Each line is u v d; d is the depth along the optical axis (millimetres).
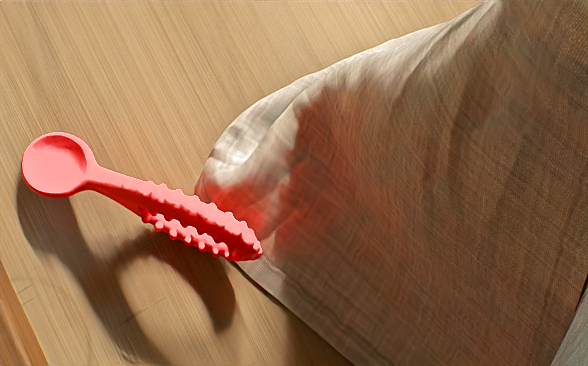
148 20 570
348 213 516
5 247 542
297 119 512
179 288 535
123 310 533
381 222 491
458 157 375
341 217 519
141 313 533
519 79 317
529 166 340
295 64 563
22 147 554
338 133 492
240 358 527
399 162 426
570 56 289
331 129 499
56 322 532
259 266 534
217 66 564
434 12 569
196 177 549
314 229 527
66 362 527
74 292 536
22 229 544
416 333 506
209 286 536
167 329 531
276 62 564
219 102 559
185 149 553
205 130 555
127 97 560
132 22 570
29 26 570
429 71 383
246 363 526
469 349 480
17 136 556
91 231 543
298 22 569
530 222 363
